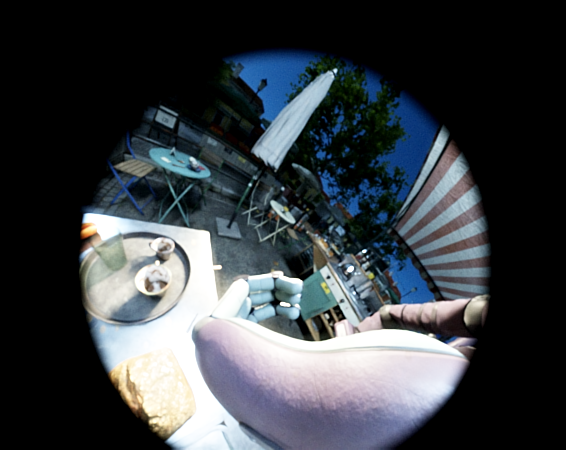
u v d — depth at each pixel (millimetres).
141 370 96
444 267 819
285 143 924
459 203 387
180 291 267
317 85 565
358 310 971
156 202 998
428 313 203
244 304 92
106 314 111
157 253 234
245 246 1800
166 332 194
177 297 253
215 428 136
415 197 764
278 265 2138
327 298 1170
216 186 2043
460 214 415
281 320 1429
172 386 115
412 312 262
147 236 253
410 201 809
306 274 2733
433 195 574
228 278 1259
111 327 111
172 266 282
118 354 100
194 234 405
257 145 937
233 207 2237
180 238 350
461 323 117
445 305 164
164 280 234
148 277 199
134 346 131
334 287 1122
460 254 545
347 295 1020
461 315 120
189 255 347
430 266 1091
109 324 110
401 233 1438
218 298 1044
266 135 873
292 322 1533
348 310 1014
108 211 524
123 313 139
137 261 208
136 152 884
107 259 146
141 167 614
